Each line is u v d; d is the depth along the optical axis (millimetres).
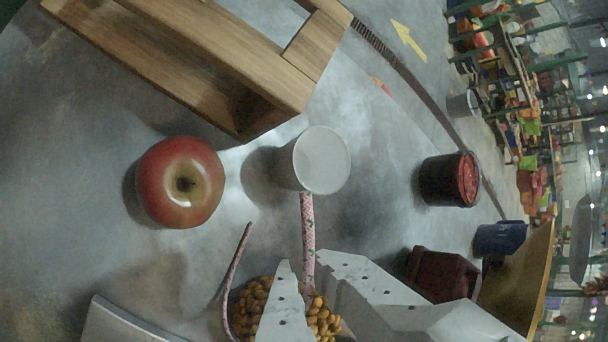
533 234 183
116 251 138
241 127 194
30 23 76
